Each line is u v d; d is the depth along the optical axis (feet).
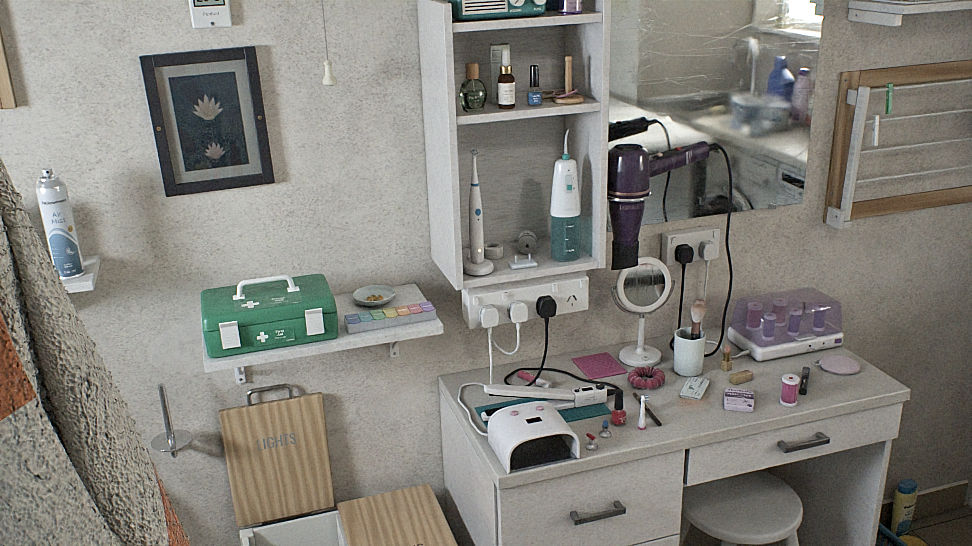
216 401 6.354
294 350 5.548
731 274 6.682
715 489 7.291
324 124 5.903
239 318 5.413
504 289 6.088
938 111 7.430
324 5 5.641
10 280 1.219
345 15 5.701
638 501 6.029
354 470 6.907
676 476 6.056
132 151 5.594
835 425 6.352
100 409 1.325
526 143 6.361
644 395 6.447
